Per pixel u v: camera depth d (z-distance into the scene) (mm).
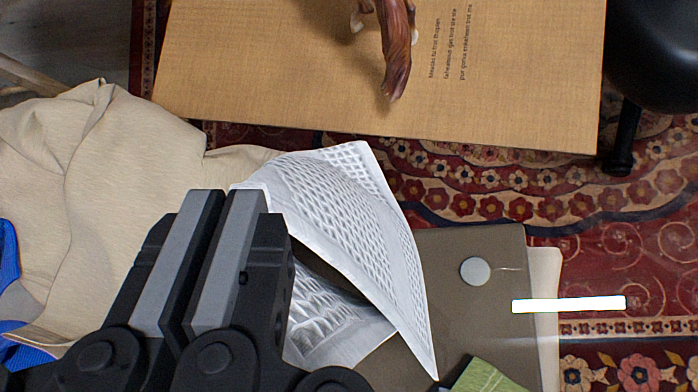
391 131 368
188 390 69
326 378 70
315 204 161
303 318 125
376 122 372
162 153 372
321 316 133
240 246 91
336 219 175
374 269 197
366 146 369
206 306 81
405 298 243
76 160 364
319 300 141
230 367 72
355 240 186
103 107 381
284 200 134
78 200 366
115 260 357
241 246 91
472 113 360
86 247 383
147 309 81
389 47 303
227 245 92
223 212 99
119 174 378
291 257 105
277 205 126
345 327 140
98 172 371
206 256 90
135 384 73
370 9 330
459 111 362
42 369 78
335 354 124
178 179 371
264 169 153
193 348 74
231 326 83
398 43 298
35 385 76
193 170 372
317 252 143
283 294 98
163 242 99
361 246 191
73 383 71
